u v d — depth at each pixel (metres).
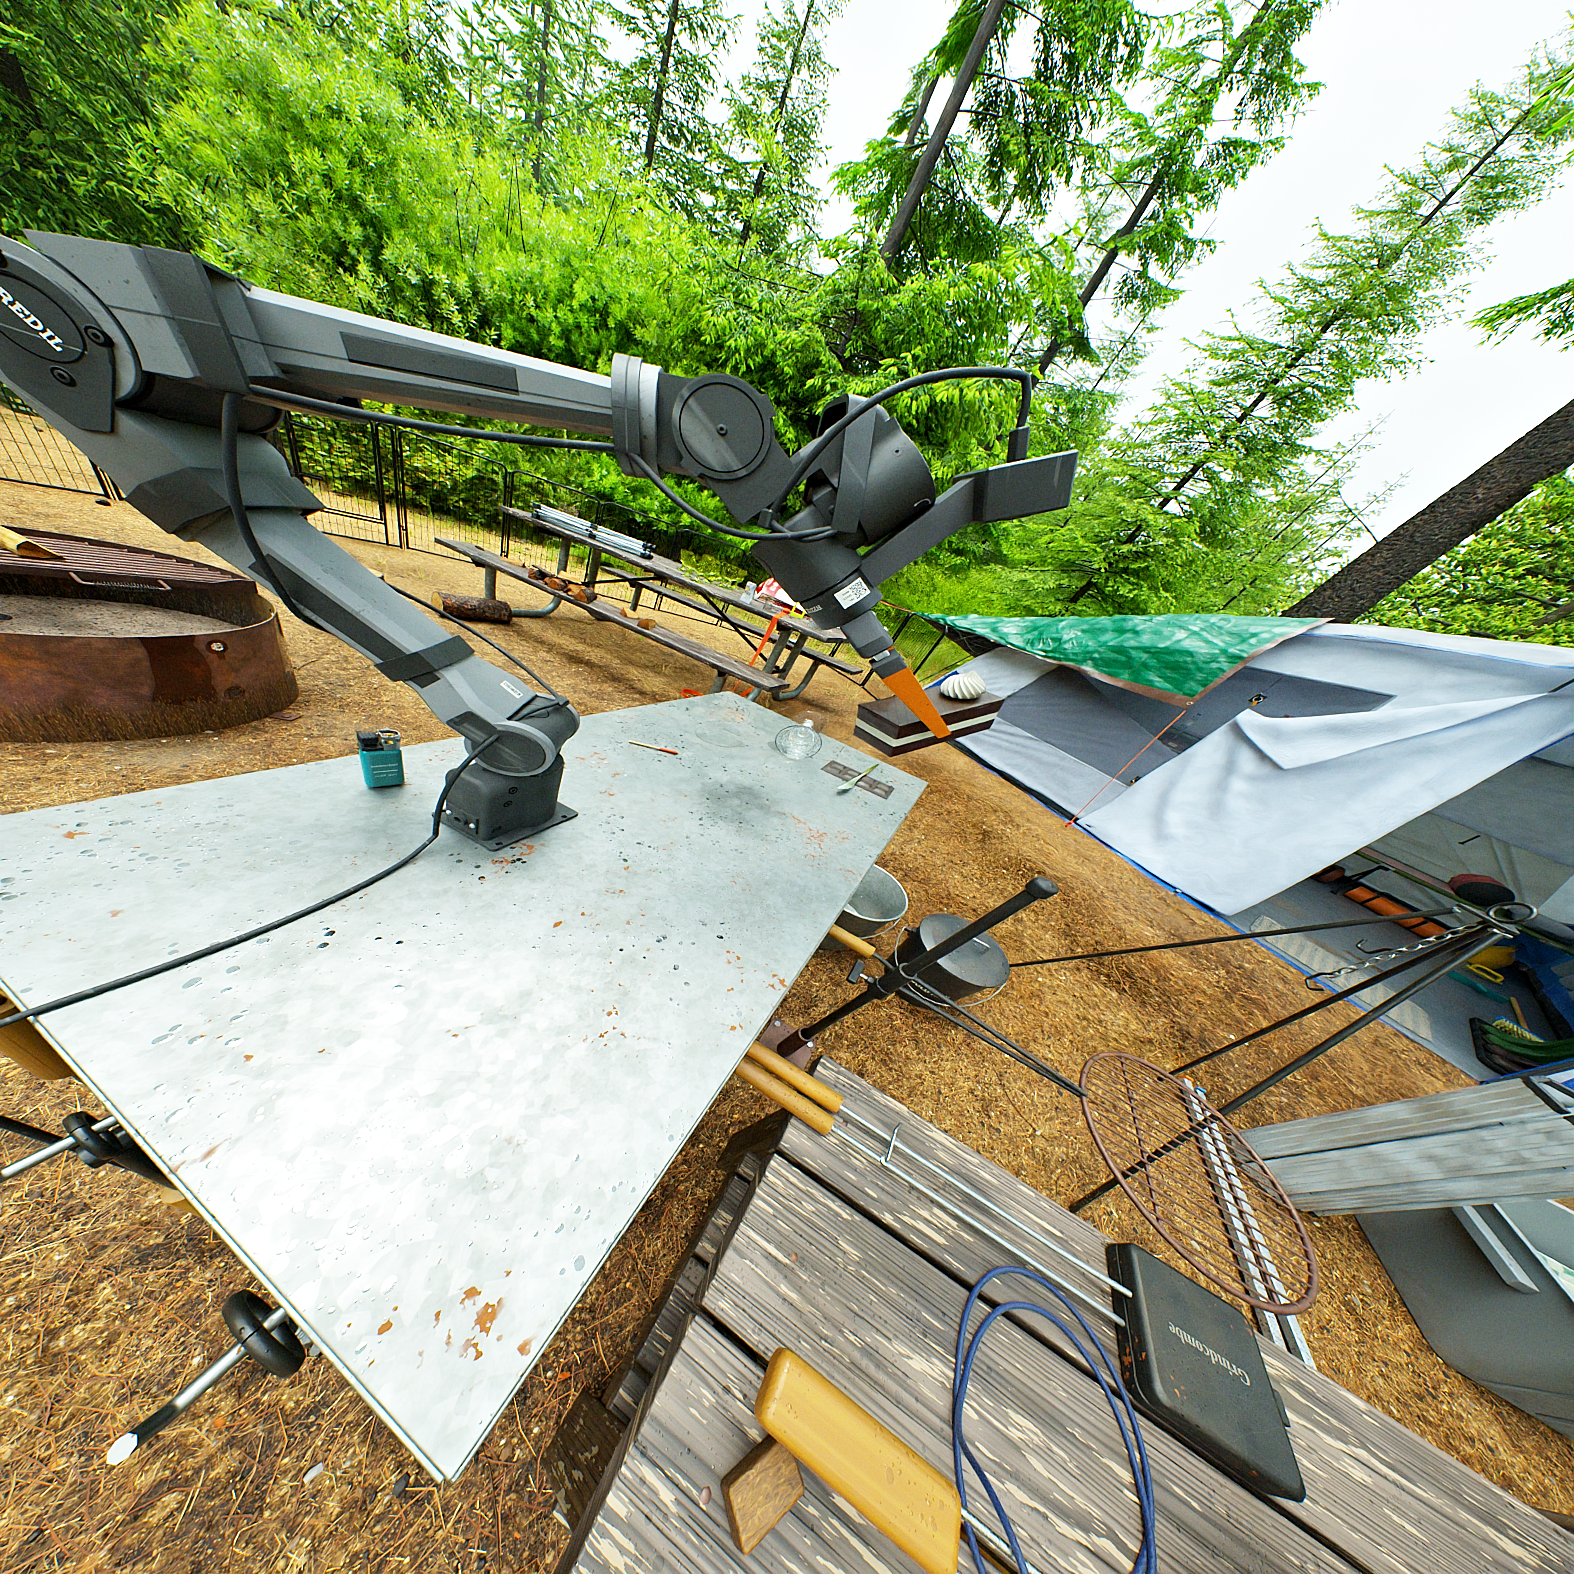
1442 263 5.159
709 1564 0.280
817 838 0.579
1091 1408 0.392
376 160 4.344
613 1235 0.213
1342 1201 0.983
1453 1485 0.423
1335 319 5.796
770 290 5.213
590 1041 0.283
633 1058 0.283
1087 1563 0.324
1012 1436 0.364
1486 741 1.893
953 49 5.077
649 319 5.051
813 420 6.710
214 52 3.605
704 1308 0.376
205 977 0.249
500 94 14.850
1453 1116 0.875
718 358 5.357
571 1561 0.271
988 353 5.474
